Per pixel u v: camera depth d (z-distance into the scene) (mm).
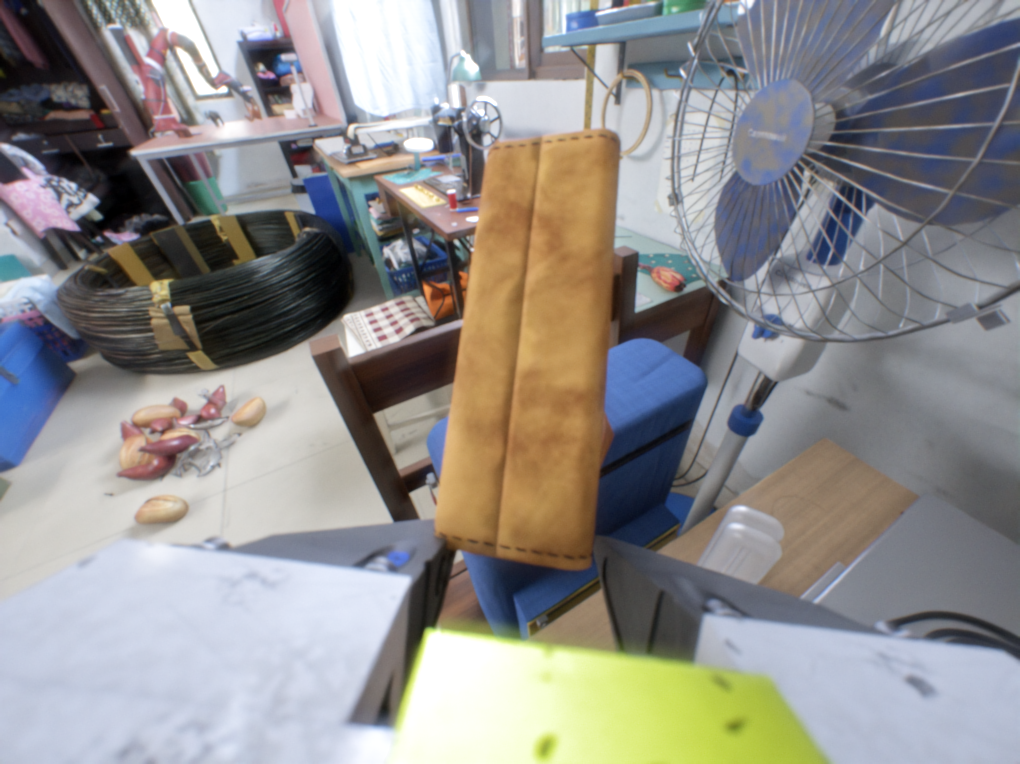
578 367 88
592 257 92
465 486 86
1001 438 552
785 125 334
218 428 1576
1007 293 273
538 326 91
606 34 672
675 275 733
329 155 2008
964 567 291
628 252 484
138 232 3745
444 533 86
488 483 85
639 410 336
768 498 370
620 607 88
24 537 1239
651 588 70
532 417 87
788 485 379
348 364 372
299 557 59
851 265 469
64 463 1482
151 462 1363
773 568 321
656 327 795
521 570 383
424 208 1200
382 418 1302
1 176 2751
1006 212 475
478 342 93
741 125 374
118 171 3745
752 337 539
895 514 349
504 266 96
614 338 551
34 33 3281
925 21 477
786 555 328
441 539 84
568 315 91
